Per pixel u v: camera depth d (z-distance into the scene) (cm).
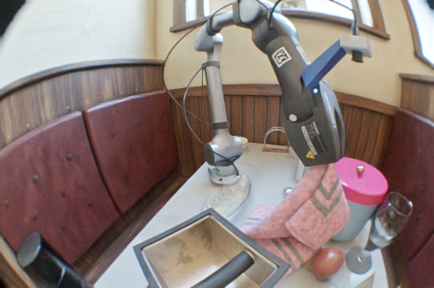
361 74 50.0
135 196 68.9
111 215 54.6
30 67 15.8
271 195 45.1
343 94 57.0
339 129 20.0
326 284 19.1
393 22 23.2
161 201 89.8
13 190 13.2
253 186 49.7
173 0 58.3
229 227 23.4
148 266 16.5
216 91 43.2
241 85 73.0
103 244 53.3
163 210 40.8
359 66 48.6
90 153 44.7
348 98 56.7
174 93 86.6
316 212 21.6
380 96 49.5
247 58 67.6
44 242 7.2
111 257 48.1
